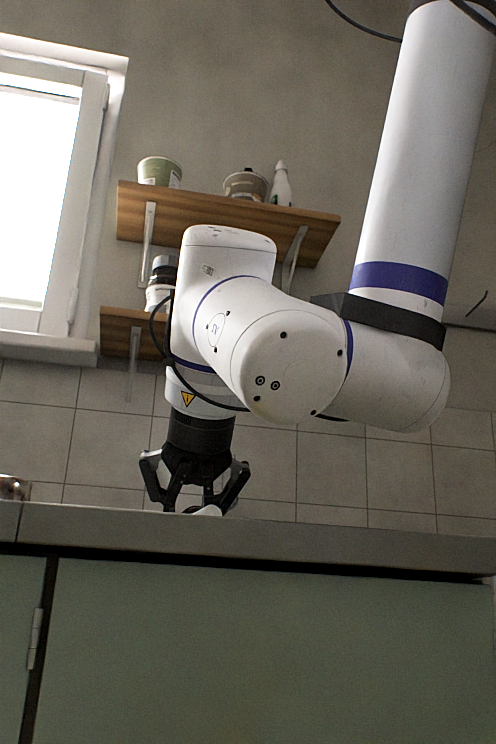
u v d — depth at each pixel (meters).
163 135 1.584
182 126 1.606
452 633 0.653
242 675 0.600
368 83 1.789
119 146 1.546
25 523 0.594
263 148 1.632
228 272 0.644
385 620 0.645
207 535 0.623
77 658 0.578
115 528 0.608
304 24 1.824
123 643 0.590
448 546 0.667
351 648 0.629
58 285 1.409
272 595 0.632
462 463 1.412
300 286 1.504
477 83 0.661
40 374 1.297
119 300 1.399
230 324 0.565
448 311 1.547
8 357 1.294
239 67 1.715
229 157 1.600
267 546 0.630
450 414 1.451
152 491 0.772
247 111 1.665
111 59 1.659
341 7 1.880
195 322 0.633
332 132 1.697
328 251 1.556
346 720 0.604
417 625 0.649
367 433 1.393
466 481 1.398
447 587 0.670
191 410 0.705
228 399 0.706
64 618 0.588
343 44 1.826
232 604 0.621
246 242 0.649
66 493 1.223
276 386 0.536
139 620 0.600
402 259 0.638
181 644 0.600
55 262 1.427
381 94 1.784
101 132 1.595
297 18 1.827
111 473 1.253
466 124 0.656
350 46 1.828
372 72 1.808
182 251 0.676
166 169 1.373
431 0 0.671
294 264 1.428
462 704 0.630
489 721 0.629
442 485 1.383
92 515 0.608
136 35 1.684
